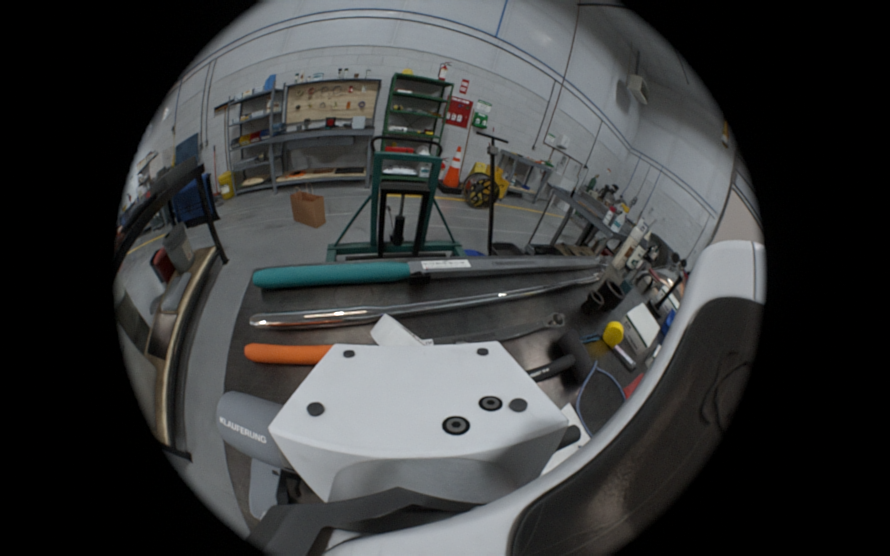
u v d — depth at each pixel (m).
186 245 0.724
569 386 0.304
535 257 0.616
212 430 0.349
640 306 0.524
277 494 0.073
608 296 0.459
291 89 1.611
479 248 2.170
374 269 0.375
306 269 0.330
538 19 1.225
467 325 0.372
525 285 0.497
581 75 2.264
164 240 0.467
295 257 1.500
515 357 0.338
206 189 0.761
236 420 0.097
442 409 0.055
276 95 1.565
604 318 0.472
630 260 0.813
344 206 2.277
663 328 0.488
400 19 1.264
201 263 0.890
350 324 0.311
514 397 0.058
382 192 1.190
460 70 2.245
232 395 0.121
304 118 2.091
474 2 1.043
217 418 0.083
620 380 0.318
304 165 2.689
